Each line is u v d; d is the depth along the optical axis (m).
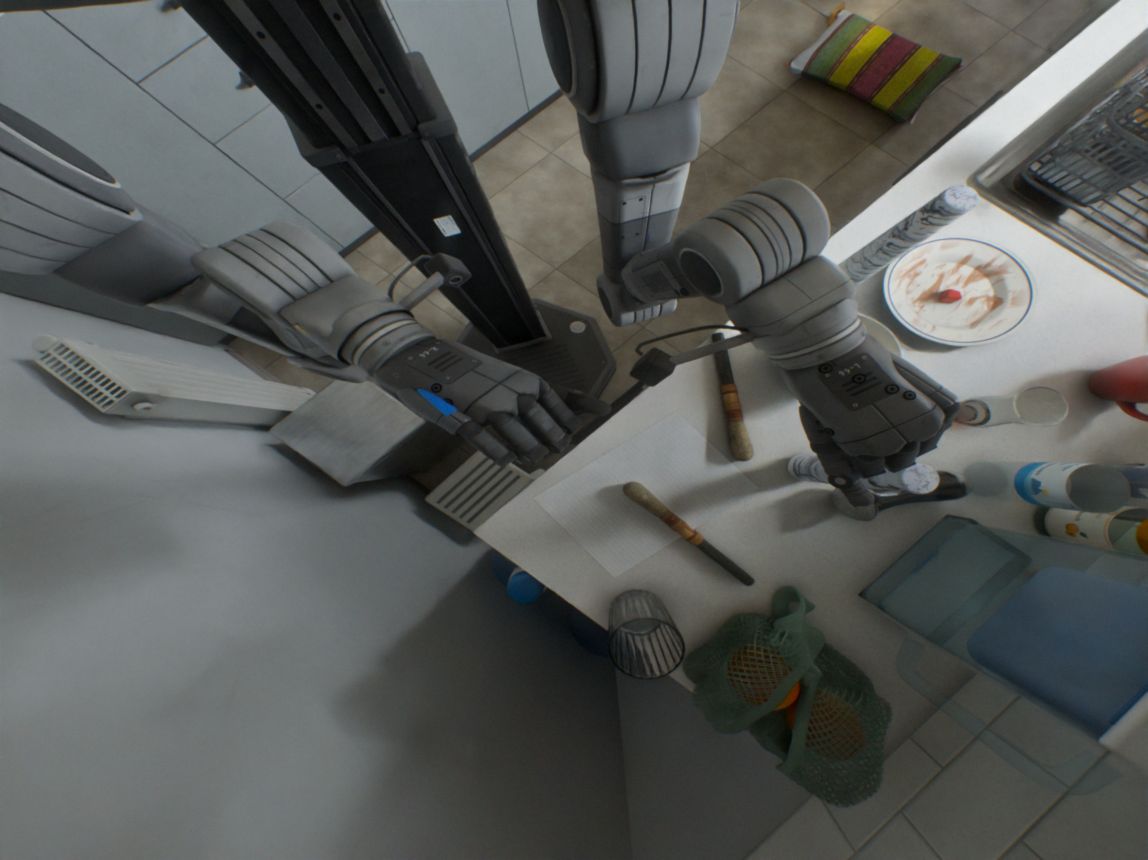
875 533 0.485
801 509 0.487
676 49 0.222
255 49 0.295
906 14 1.566
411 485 1.323
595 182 0.328
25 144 0.209
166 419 0.812
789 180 0.203
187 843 0.328
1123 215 0.531
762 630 0.457
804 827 0.458
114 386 0.685
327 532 0.819
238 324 0.362
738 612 0.475
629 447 0.494
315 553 0.739
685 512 0.486
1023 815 0.351
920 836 0.386
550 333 1.179
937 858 0.366
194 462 0.756
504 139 1.511
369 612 0.690
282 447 1.019
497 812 0.514
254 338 0.396
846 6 1.569
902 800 0.418
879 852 0.396
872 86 1.430
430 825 0.452
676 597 0.477
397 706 0.561
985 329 0.494
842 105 1.526
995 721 0.419
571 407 0.286
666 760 0.687
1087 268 0.519
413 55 0.397
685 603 0.476
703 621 0.474
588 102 0.249
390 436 0.940
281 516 0.773
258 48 0.295
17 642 0.373
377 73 0.331
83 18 0.647
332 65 0.317
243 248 0.223
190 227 0.996
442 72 1.100
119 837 0.309
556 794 0.595
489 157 1.504
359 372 0.510
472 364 0.252
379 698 0.555
